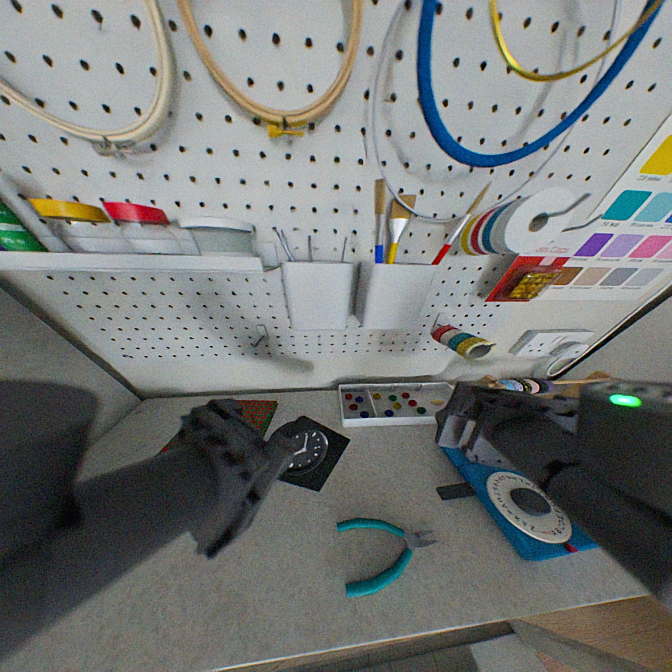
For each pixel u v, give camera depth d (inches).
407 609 7.28
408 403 17.09
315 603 7.36
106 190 7.66
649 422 2.72
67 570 2.48
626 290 14.36
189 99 6.33
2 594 2.13
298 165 7.63
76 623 6.86
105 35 5.46
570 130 7.00
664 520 3.02
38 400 2.25
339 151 7.46
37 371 11.14
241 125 6.80
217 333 12.92
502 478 10.53
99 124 6.52
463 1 5.56
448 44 6.03
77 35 5.42
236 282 10.65
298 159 7.52
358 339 14.40
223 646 6.52
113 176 7.49
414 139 7.41
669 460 2.63
